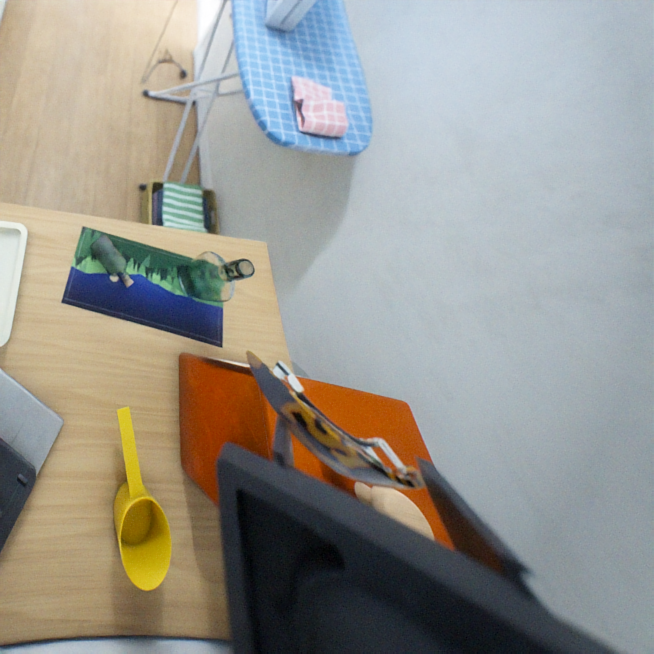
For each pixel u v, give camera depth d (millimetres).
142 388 447
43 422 396
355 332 793
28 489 363
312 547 122
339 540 110
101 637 361
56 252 503
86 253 512
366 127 761
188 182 1686
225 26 1764
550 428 552
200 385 398
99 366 446
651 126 522
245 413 312
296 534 125
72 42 1953
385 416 306
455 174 669
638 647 515
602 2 585
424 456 299
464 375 625
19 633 346
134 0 2250
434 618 100
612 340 516
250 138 1325
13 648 346
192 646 368
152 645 362
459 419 629
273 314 536
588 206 544
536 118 601
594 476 526
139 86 1918
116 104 1818
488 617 96
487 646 96
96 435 414
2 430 386
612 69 558
